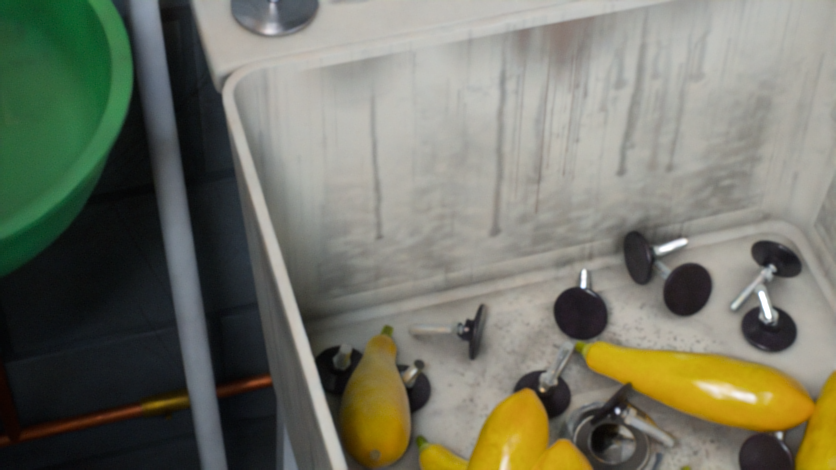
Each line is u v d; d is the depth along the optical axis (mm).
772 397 1411
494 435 1311
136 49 1247
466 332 1475
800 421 1420
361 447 1312
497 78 1364
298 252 1442
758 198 1574
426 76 1339
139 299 1640
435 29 1314
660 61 1405
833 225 1533
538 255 1539
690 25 1385
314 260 1455
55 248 1550
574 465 1278
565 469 1275
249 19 1305
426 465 1401
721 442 1449
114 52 1061
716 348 1512
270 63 1285
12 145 1103
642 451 1441
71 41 1129
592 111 1424
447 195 1446
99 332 1659
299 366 1139
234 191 1563
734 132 1497
